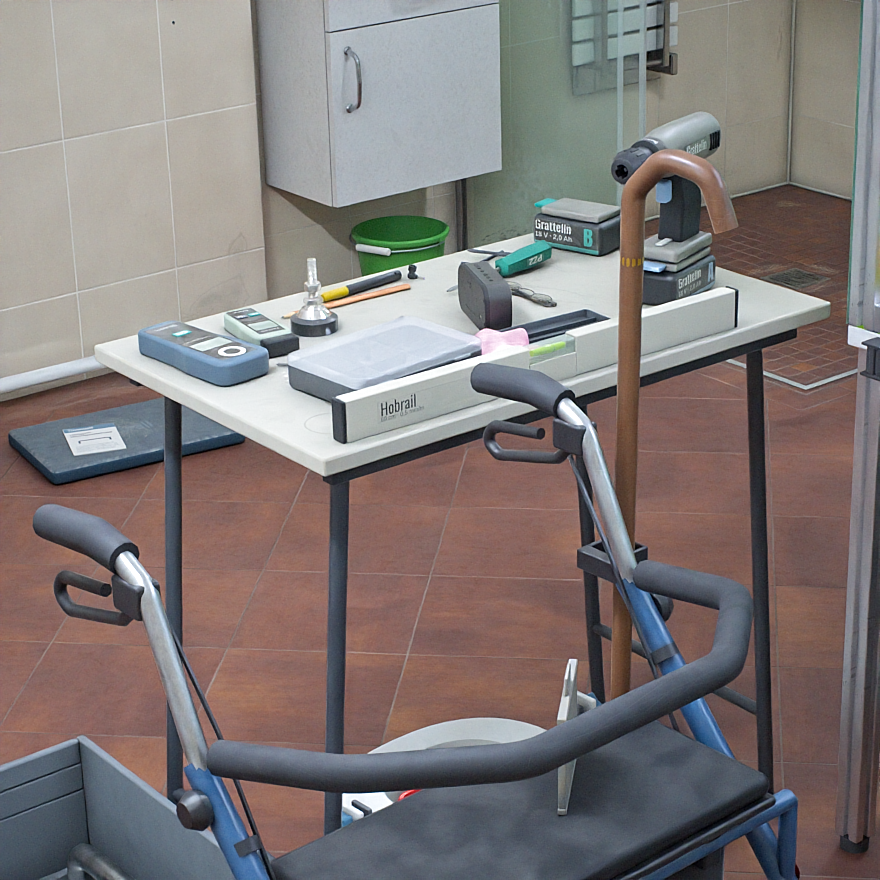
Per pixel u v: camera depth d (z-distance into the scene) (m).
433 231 5.285
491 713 3.448
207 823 1.881
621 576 2.217
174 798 2.936
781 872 2.156
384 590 3.867
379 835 1.993
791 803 2.121
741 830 2.078
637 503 4.191
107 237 4.835
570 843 1.972
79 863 2.902
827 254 5.653
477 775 1.773
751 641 3.652
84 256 4.813
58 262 4.776
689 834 2.014
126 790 2.880
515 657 3.621
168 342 2.663
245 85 4.946
